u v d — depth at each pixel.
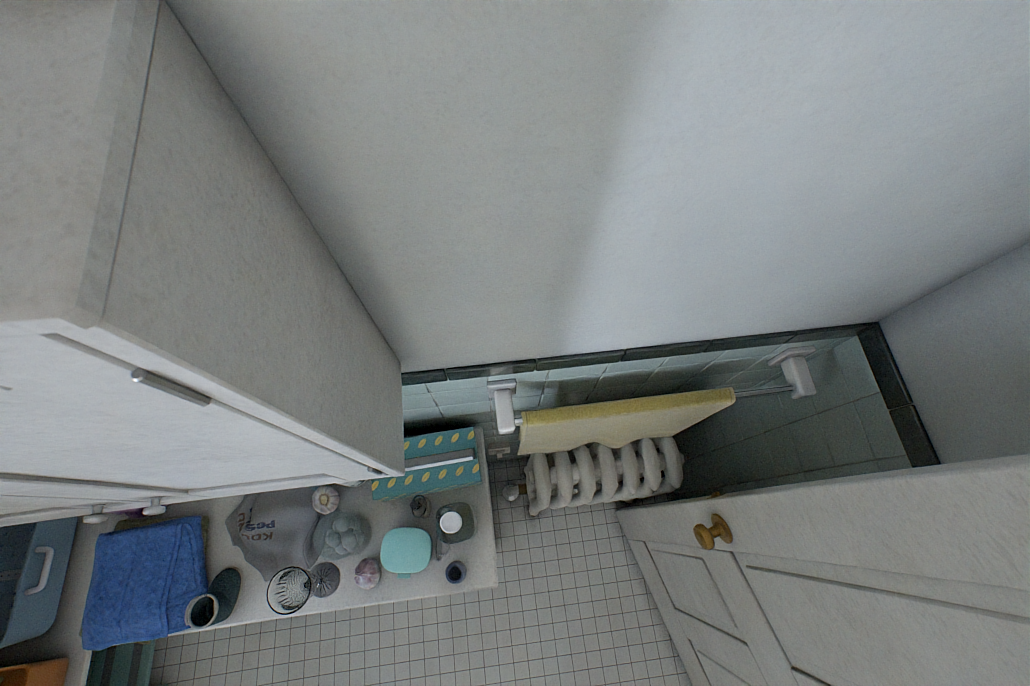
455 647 1.693
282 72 0.269
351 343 0.472
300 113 0.295
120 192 0.178
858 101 0.344
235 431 0.327
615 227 0.456
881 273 0.639
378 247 0.440
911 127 0.377
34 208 0.160
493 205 0.403
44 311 0.150
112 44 0.188
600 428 1.003
